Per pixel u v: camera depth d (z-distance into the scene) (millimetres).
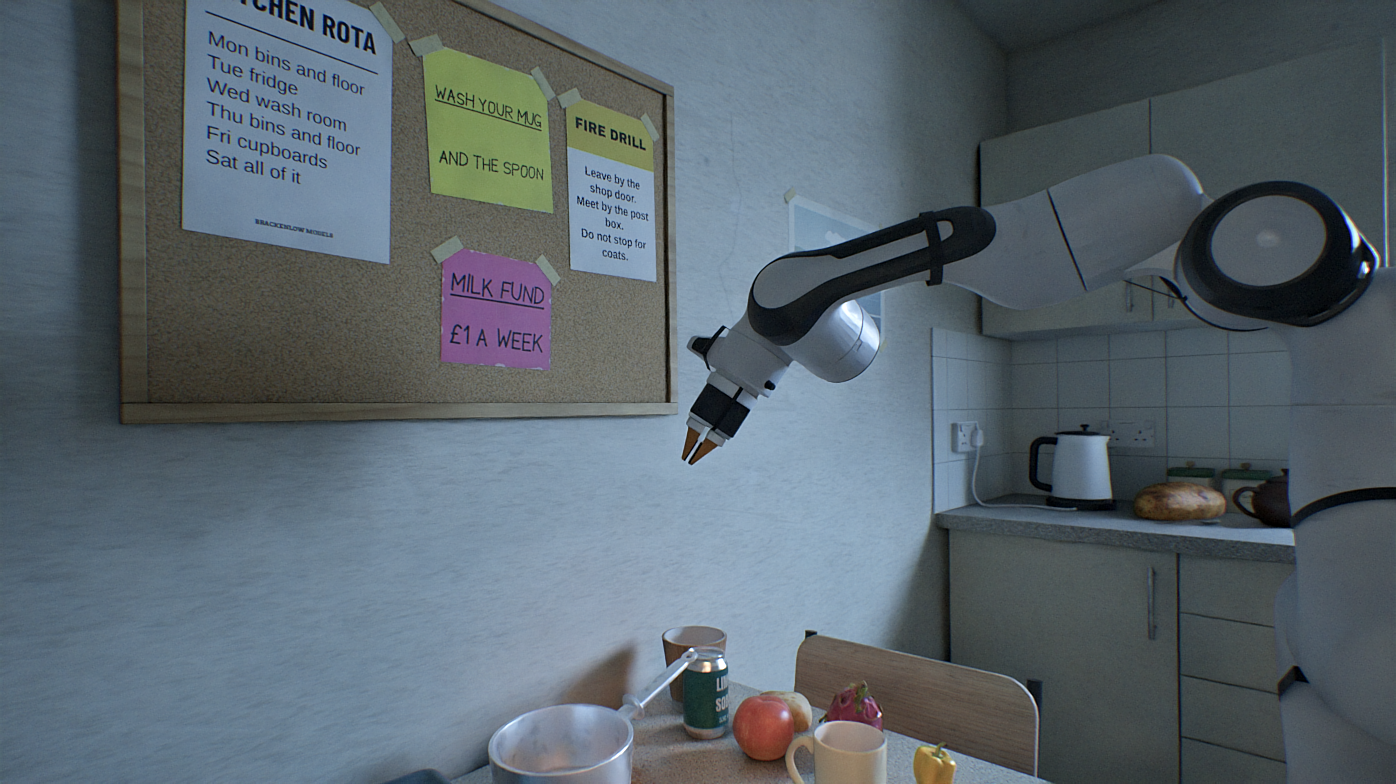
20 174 638
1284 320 564
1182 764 1666
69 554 660
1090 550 1792
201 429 736
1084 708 1805
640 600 1186
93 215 675
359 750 850
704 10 1317
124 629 689
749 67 1415
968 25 2231
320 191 809
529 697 1025
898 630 1853
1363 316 555
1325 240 528
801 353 798
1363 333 555
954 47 2150
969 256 683
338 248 823
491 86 972
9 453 631
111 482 683
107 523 680
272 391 772
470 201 948
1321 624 543
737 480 1375
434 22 913
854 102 1713
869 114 1766
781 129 1492
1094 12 2223
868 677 1206
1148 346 2193
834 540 1630
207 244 730
